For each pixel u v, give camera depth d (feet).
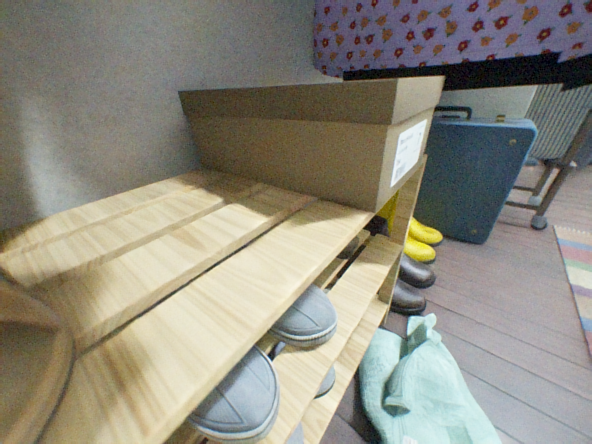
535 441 1.384
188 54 1.182
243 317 0.439
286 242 0.642
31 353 0.348
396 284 2.247
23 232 0.763
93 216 0.839
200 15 1.174
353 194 0.772
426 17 1.185
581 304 2.147
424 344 1.537
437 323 2.075
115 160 1.069
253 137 0.945
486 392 1.609
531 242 2.992
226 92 0.909
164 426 0.309
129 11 0.961
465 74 1.392
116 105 1.015
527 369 1.719
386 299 1.911
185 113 1.149
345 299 1.227
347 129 0.685
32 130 0.848
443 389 1.392
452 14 1.136
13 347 0.362
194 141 1.337
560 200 3.912
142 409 0.320
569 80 1.174
